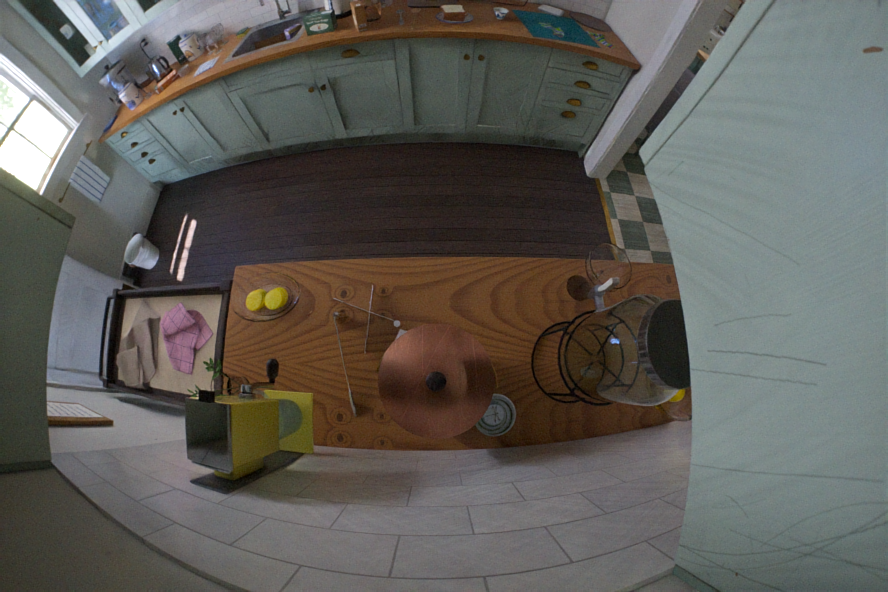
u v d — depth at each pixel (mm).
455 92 1431
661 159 177
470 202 1792
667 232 185
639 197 1850
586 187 1848
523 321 691
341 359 664
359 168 1852
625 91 1249
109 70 666
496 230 1748
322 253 1701
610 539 198
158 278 1658
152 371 735
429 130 1727
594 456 475
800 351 74
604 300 706
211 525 194
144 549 112
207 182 1854
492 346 676
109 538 93
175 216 1785
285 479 375
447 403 470
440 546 227
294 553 189
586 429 630
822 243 57
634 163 1932
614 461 426
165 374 741
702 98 118
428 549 222
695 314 160
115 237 1411
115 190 1317
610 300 706
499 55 1171
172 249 1714
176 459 342
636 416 636
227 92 1171
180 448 402
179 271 1671
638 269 729
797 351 76
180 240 1731
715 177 127
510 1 1142
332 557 194
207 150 1585
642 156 202
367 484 395
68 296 897
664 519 202
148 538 123
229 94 1190
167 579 94
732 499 99
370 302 676
